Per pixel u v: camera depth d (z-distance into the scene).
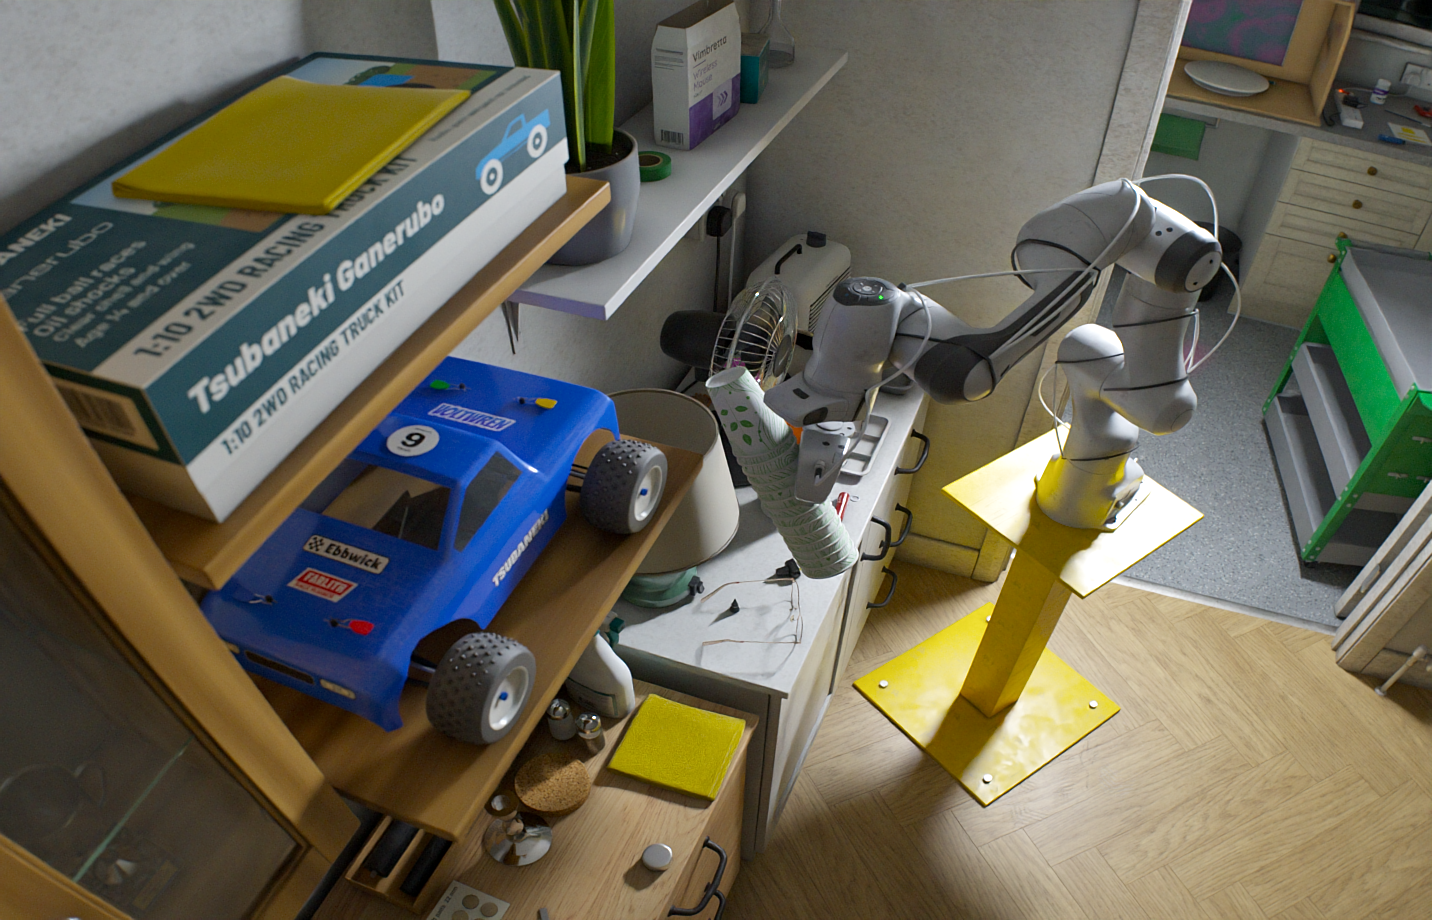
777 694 1.468
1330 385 2.825
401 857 1.288
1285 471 2.846
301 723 0.823
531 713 0.838
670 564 1.386
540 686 0.858
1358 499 2.410
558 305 1.100
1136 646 2.504
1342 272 2.604
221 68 0.730
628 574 0.964
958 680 2.423
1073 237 1.188
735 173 1.329
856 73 1.765
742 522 1.708
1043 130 1.720
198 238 0.572
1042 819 2.150
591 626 0.909
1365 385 2.394
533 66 0.983
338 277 0.588
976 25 1.618
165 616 0.507
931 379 1.133
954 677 2.430
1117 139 1.667
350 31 0.851
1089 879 2.036
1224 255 3.479
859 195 1.958
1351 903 1.948
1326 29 3.005
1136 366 1.486
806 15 1.711
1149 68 1.553
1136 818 2.142
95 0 0.599
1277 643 2.498
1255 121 2.964
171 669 0.521
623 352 1.710
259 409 0.556
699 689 1.560
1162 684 2.414
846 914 1.994
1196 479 2.960
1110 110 1.645
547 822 1.338
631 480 0.923
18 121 0.581
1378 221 3.072
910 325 1.166
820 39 1.738
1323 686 2.390
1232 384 3.306
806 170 1.957
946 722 2.334
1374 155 2.917
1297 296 3.397
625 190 1.081
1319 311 2.732
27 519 0.410
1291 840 2.076
